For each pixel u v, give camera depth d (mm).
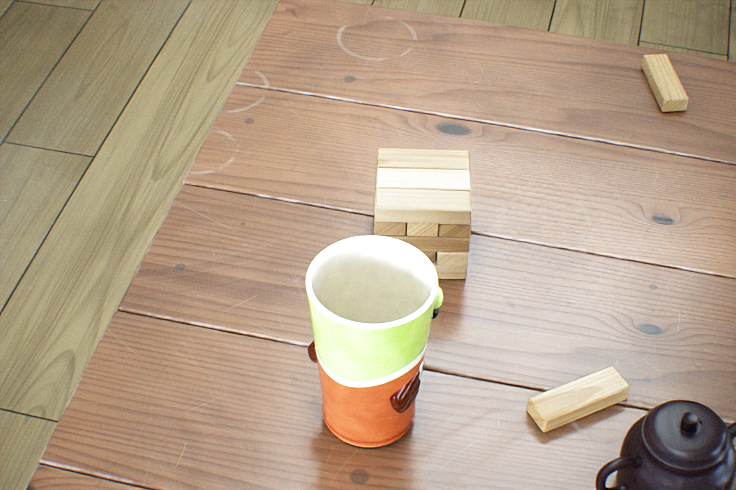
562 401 1004
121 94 2544
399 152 1119
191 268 1124
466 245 1092
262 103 1289
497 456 985
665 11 2784
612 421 1010
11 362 2047
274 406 1017
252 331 1073
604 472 918
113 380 1032
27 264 2205
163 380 1033
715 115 1288
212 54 2642
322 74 1324
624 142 1254
